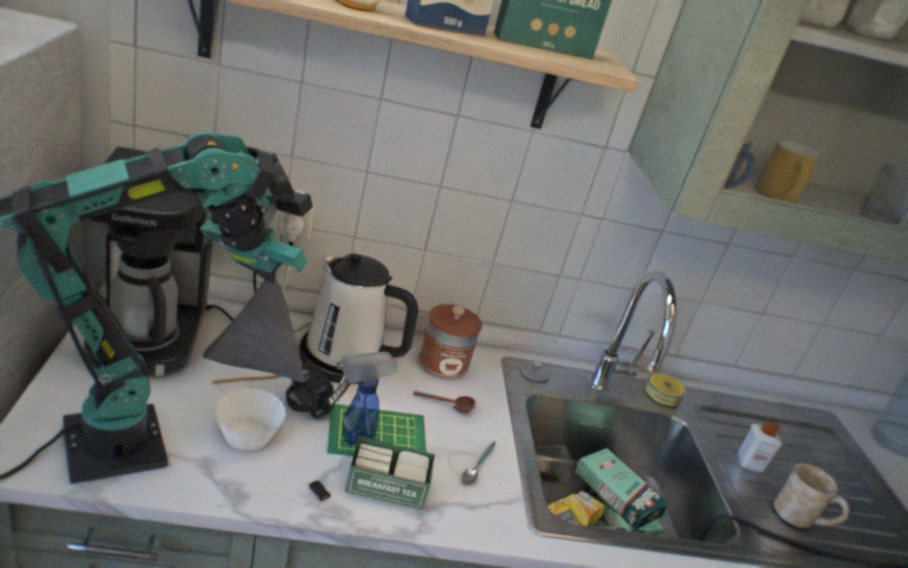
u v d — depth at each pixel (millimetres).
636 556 1231
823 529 1400
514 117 1427
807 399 1790
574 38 1233
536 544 1205
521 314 1662
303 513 1153
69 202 901
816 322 1693
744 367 1756
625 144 1460
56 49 1212
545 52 1221
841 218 1216
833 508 1457
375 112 1416
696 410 1645
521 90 1400
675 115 1273
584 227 1553
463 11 1182
